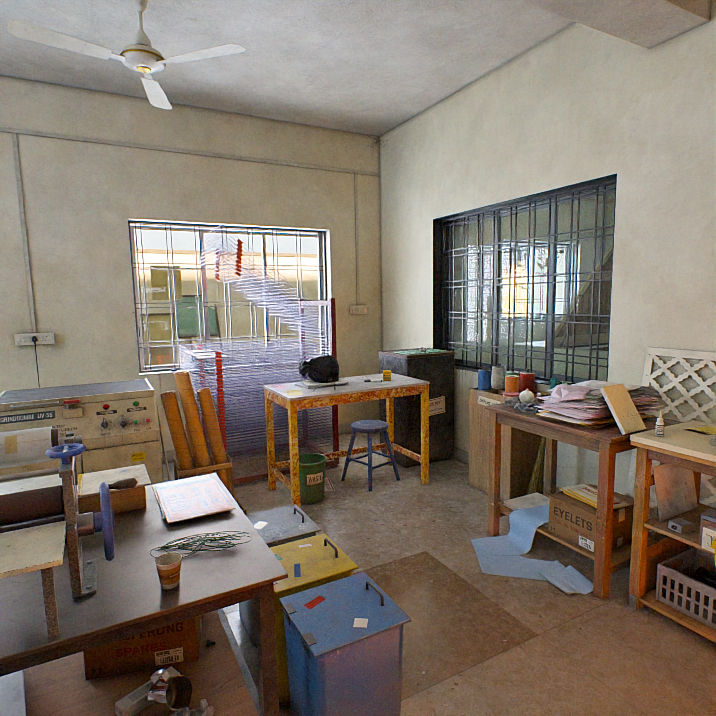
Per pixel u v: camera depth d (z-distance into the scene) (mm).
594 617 2158
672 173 2553
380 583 2445
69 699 1456
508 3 2768
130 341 4106
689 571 2290
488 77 3636
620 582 2417
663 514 2177
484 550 2739
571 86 3034
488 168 3706
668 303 2621
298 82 3725
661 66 2561
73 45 2414
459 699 1731
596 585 2298
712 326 2442
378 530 3004
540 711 1675
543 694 1746
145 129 3998
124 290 4045
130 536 1460
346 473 3996
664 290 2634
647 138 2652
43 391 2843
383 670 1455
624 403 2287
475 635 2057
